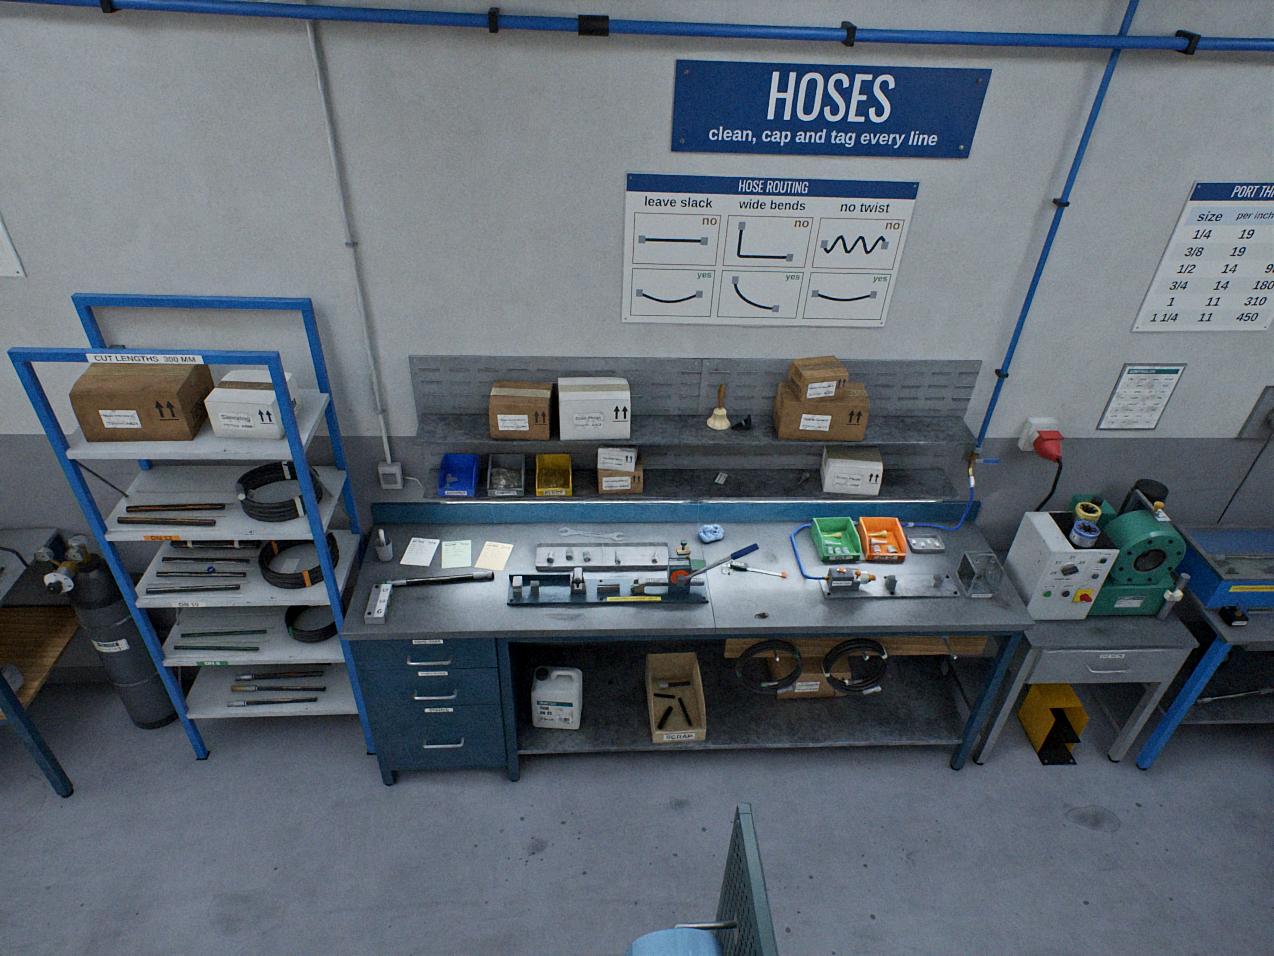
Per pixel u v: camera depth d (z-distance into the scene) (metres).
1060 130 2.531
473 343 2.834
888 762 3.555
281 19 2.237
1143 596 3.197
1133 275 2.833
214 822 3.216
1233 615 3.141
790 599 3.015
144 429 2.554
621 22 2.223
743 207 2.603
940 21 2.333
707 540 3.222
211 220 2.540
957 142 2.520
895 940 2.973
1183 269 2.825
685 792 3.398
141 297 2.616
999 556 3.506
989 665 4.016
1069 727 3.558
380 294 2.710
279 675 3.403
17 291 2.639
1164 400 3.140
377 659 2.899
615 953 2.894
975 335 2.933
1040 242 2.741
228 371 2.845
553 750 3.318
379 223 2.573
